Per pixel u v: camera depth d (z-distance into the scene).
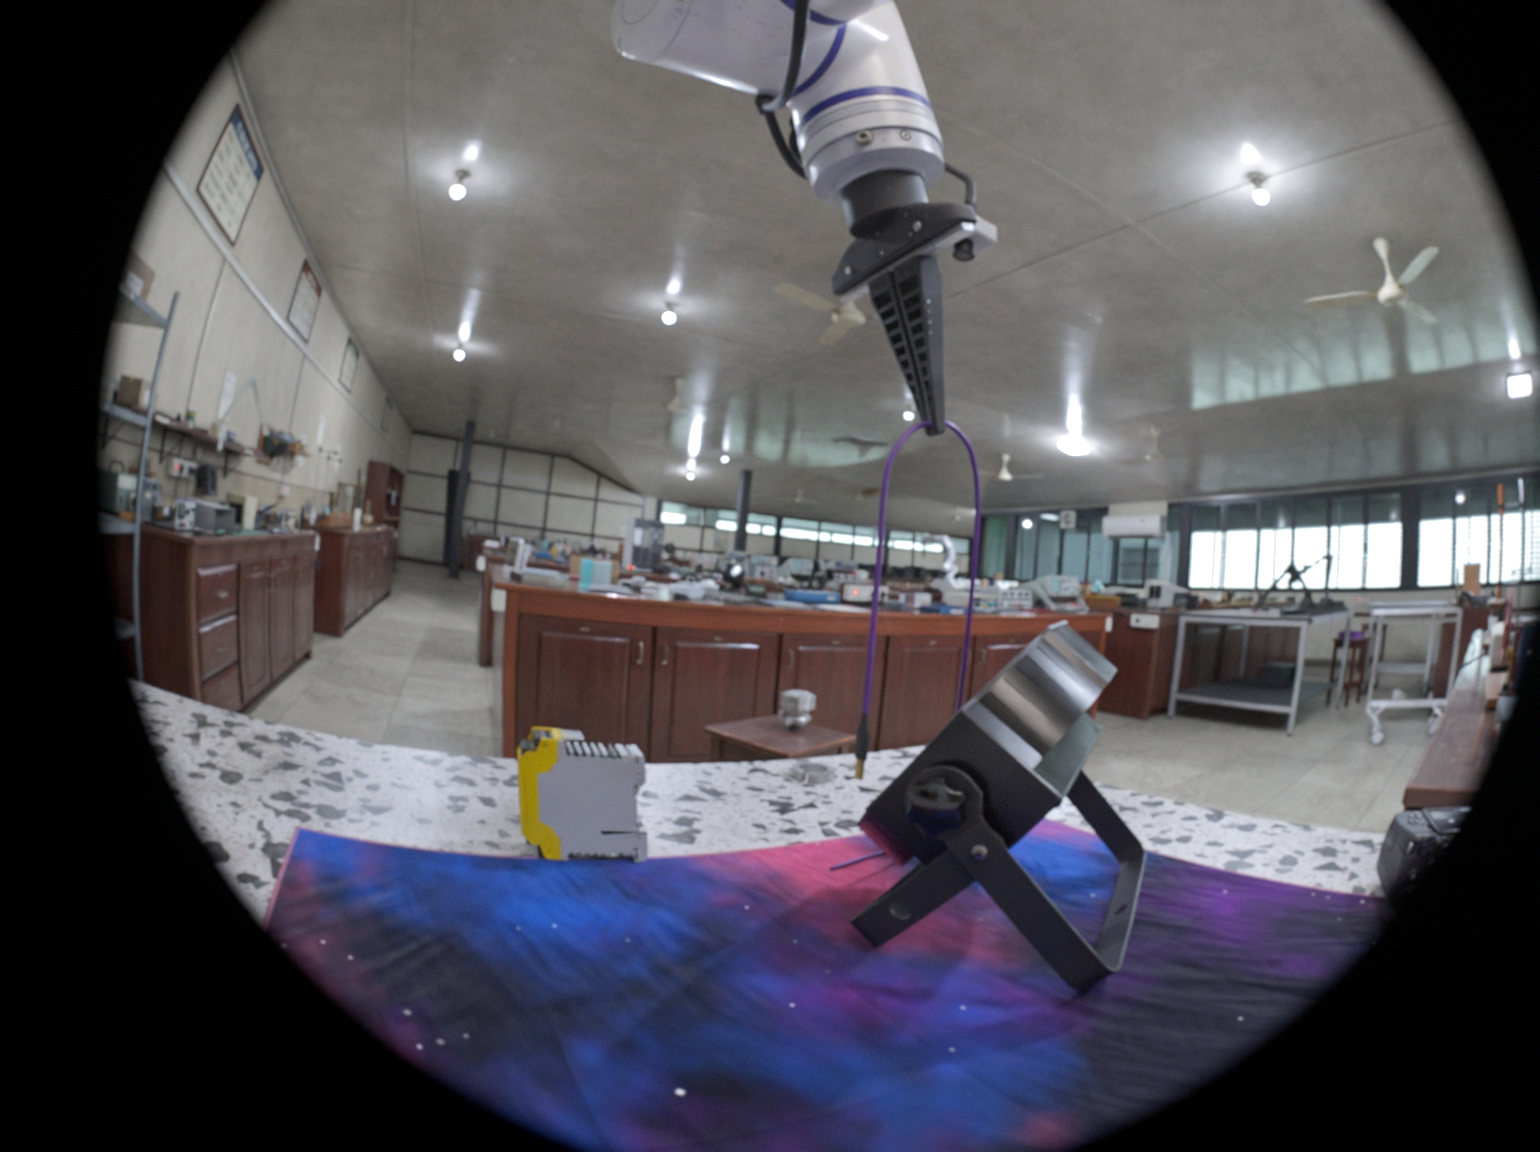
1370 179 2.061
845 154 0.399
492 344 6.415
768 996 0.273
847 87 0.393
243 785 0.309
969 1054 0.217
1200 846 0.461
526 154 2.932
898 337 0.448
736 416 9.257
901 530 19.686
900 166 0.409
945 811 0.314
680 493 15.831
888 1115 0.170
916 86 0.408
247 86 1.755
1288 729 3.589
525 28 1.967
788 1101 0.179
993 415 7.858
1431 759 0.452
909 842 0.343
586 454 14.116
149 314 1.211
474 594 9.255
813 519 18.285
